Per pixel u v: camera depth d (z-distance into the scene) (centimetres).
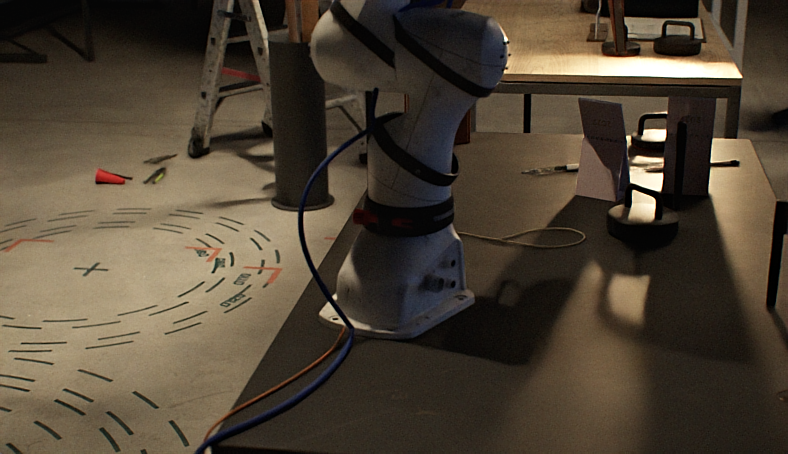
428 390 130.2
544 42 283.7
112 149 507.8
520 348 140.0
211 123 487.9
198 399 288.0
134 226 411.2
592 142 193.2
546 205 190.8
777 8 836.1
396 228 147.0
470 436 120.4
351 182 456.3
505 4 341.0
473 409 125.9
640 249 170.9
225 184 456.6
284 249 386.9
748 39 725.6
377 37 141.4
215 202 435.4
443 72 139.5
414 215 147.1
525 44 281.7
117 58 701.1
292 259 378.0
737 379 131.5
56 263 378.1
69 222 416.5
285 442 119.9
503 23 310.3
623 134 189.3
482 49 138.4
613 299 153.6
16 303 347.3
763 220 182.1
